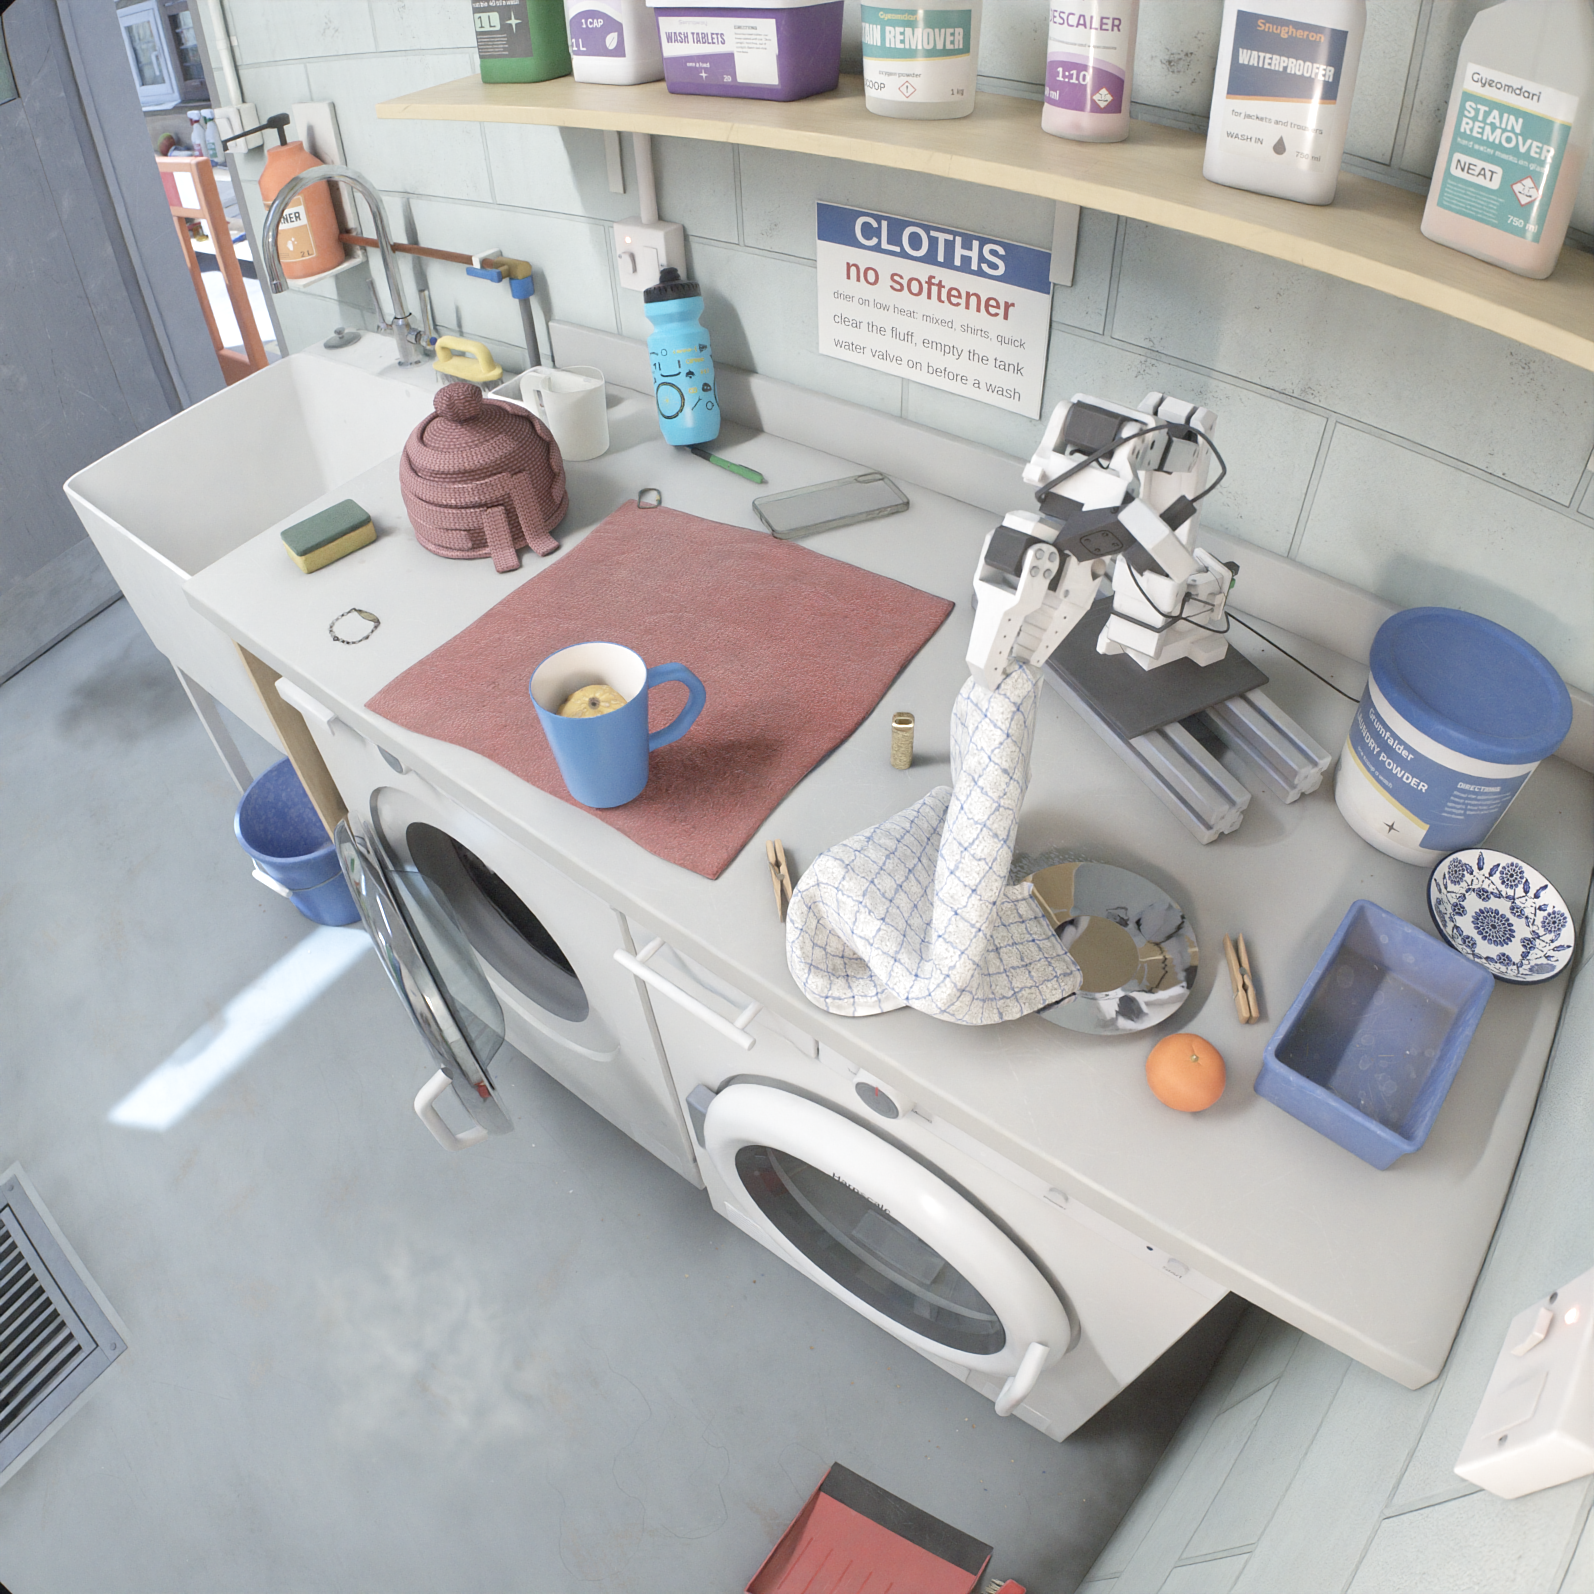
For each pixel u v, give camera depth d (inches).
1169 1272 29.23
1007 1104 26.47
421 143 51.39
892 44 27.57
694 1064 43.63
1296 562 37.67
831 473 47.10
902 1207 34.51
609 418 51.44
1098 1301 34.16
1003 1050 27.53
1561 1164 21.37
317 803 55.33
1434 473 32.19
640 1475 49.56
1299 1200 24.26
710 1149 43.83
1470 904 29.69
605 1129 63.55
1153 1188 24.75
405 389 59.38
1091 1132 25.85
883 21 27.15
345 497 47.45
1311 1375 32.44
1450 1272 22.57
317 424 68.05
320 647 39.63
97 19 71.68
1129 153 26.98
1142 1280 31.03
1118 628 33.46
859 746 35.23
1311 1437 27.73
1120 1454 49.66
